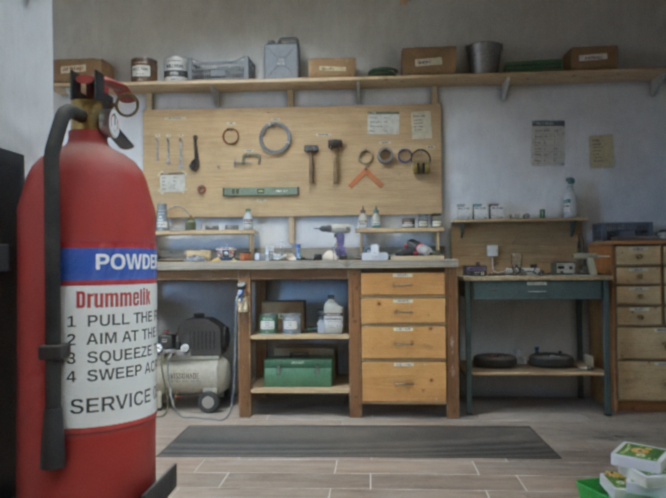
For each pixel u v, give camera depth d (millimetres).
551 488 2720
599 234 4370
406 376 3932
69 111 746
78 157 754
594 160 4554
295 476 2891
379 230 4466
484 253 4561
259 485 2779
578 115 4569
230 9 4717
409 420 3887
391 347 3940
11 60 825
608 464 3037
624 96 4555
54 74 4556
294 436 3543
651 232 4293
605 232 4309
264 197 4636
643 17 4557
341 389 3975
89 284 735
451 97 4620
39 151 889
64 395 728
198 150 4667
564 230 4534
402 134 4589
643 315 4059
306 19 4686
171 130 4680
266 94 4693
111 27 4763
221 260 4300
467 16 4623
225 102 4708
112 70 4691
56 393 711
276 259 4154
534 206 4575
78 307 731
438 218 4578
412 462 3076
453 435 3533
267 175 4637
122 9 4760
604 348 3981
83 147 772
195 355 4213
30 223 744
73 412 729
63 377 729
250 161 4622
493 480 2820
